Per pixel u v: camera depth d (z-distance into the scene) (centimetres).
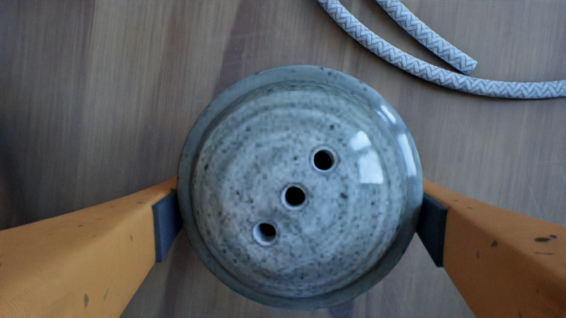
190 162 8.0
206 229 7.4
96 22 15.2
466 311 14.6
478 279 5.7
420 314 14.8
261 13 14.7
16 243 5.1
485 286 5.5
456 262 6.6
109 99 15.3
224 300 15.3
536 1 14.0
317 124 6.9
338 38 14.6
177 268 15.4
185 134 15.1
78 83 15.4
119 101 15.3
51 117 15.5
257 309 15.2
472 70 14.2
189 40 15.0
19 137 15.7
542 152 14.2
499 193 14.4
